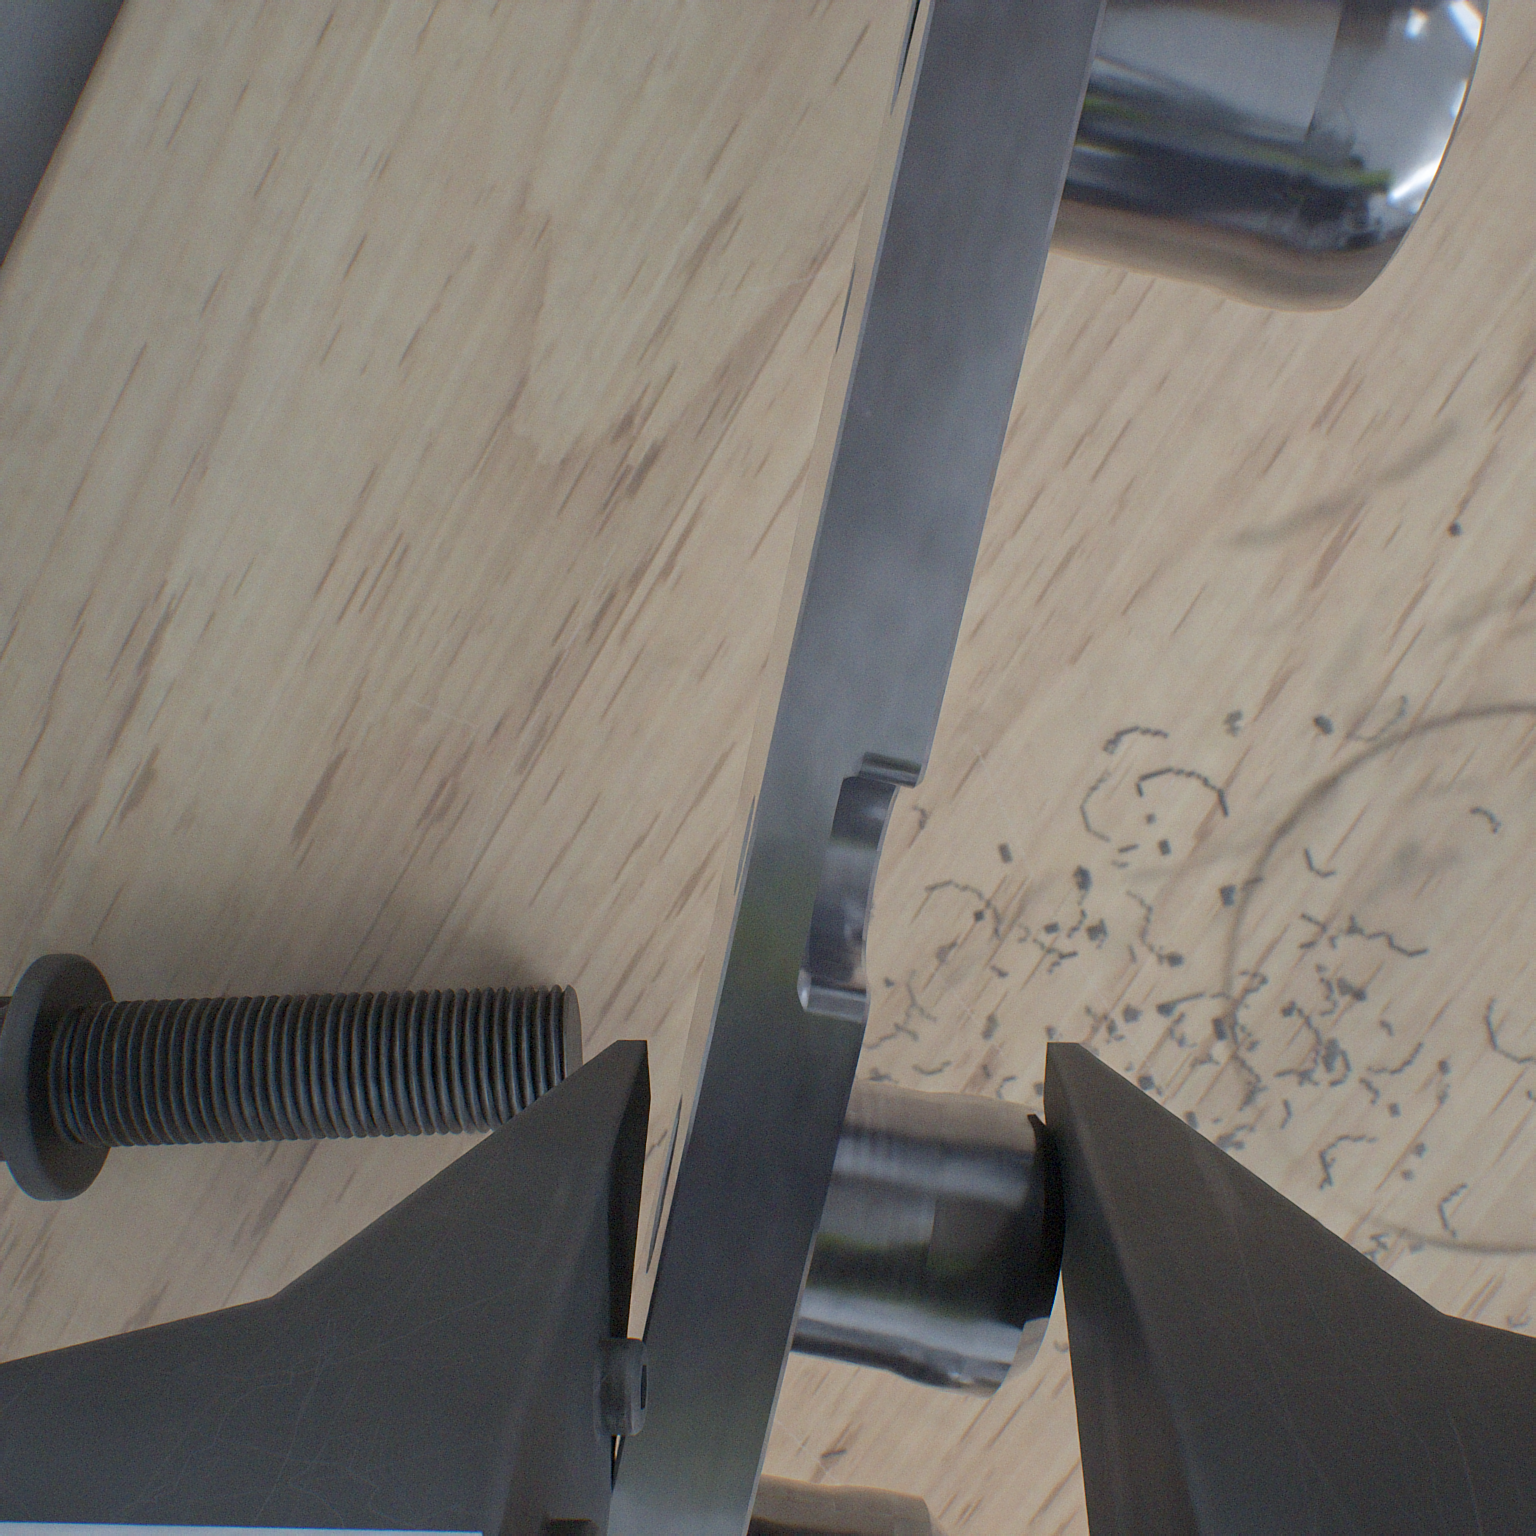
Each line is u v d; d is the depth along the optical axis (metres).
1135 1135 0.116
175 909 0.194
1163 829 0.181
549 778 0.187
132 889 0.194
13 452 0.186
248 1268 0.201
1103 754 0.181
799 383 0.177
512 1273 0.098
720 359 0.177
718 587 0.181
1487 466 0.172
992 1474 0.197
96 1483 0.081
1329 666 0.177
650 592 0.182
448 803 0.188
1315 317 0.171
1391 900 0.180
